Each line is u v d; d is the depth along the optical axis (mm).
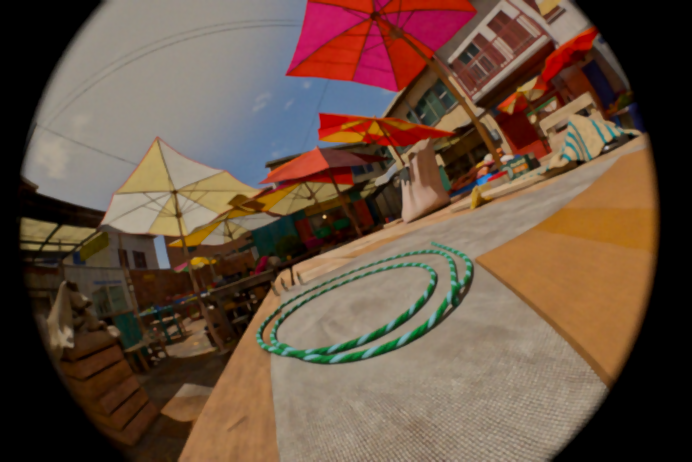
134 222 1794
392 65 1622
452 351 56
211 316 2199
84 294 1343
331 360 81
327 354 93
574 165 153
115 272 2881
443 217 542
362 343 91
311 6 756
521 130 3298
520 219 148
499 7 1460
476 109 4328
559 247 58
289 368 86
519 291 58
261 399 61
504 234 141
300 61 1292
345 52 1347
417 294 129
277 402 56
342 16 959
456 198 1262
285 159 8814
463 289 100
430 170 1016
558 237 66
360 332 108
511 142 3762
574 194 92
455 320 75
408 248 319
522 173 471
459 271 129
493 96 3477
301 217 6746
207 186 2383
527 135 3180
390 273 219
